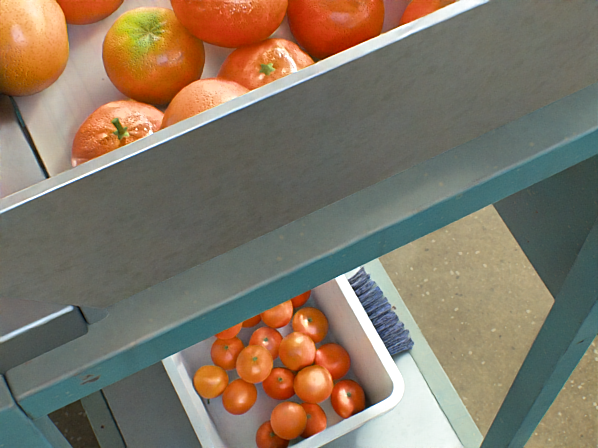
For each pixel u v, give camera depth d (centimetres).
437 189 62.9
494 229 205.6
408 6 58.3
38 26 55.9
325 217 62.2
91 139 54.2
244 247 61.5
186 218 51.0
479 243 204.4
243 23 54.8
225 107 45.1
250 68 55.5
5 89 57.6
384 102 50.6
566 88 58.9
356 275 177.5
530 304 199.0
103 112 54.8
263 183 51.7
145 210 48.5
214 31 55.3
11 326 55.7
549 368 118.5
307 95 46.8
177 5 55.6
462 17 47.4
